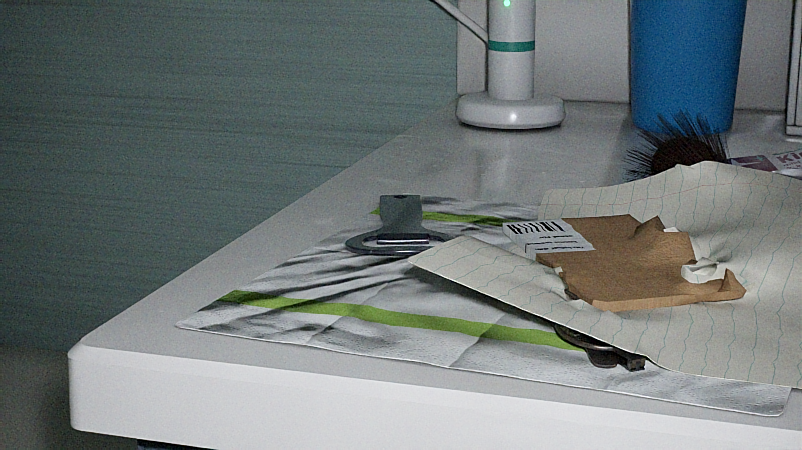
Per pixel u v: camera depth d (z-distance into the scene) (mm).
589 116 850
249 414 432
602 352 432
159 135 1030
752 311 476
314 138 990
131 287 1074
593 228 571
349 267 534
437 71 947
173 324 471
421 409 413
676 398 403
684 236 527
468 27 884
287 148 999
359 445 423
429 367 430
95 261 1078
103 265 1077
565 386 414
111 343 453
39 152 1067
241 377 431
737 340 449
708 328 459
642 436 392
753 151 747
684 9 766
